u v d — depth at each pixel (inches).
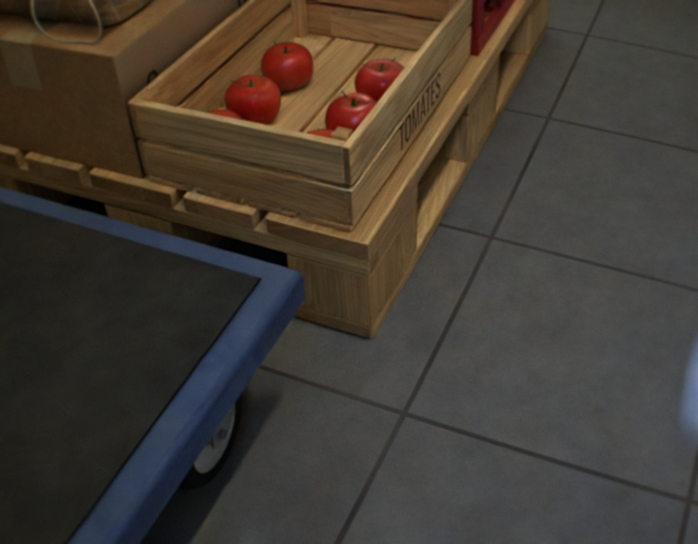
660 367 35.14
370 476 32.13
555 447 32.55
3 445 24.39
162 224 38.31
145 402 25.42
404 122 36.18
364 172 33.33
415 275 40.24
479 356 36.28
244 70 42.24
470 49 44.06
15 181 41.53
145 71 35.55
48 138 38.56
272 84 38.74
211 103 40.20
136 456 24.08
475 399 34.58
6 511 22.65
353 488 31.77
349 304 36.28
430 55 37.19
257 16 41.96
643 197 43.69
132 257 30.42
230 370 26.54
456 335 37.26
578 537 29.55
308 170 32.74
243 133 32.94
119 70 33.90
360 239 33.69
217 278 29.34
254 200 35.19
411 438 33.34
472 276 39.97
